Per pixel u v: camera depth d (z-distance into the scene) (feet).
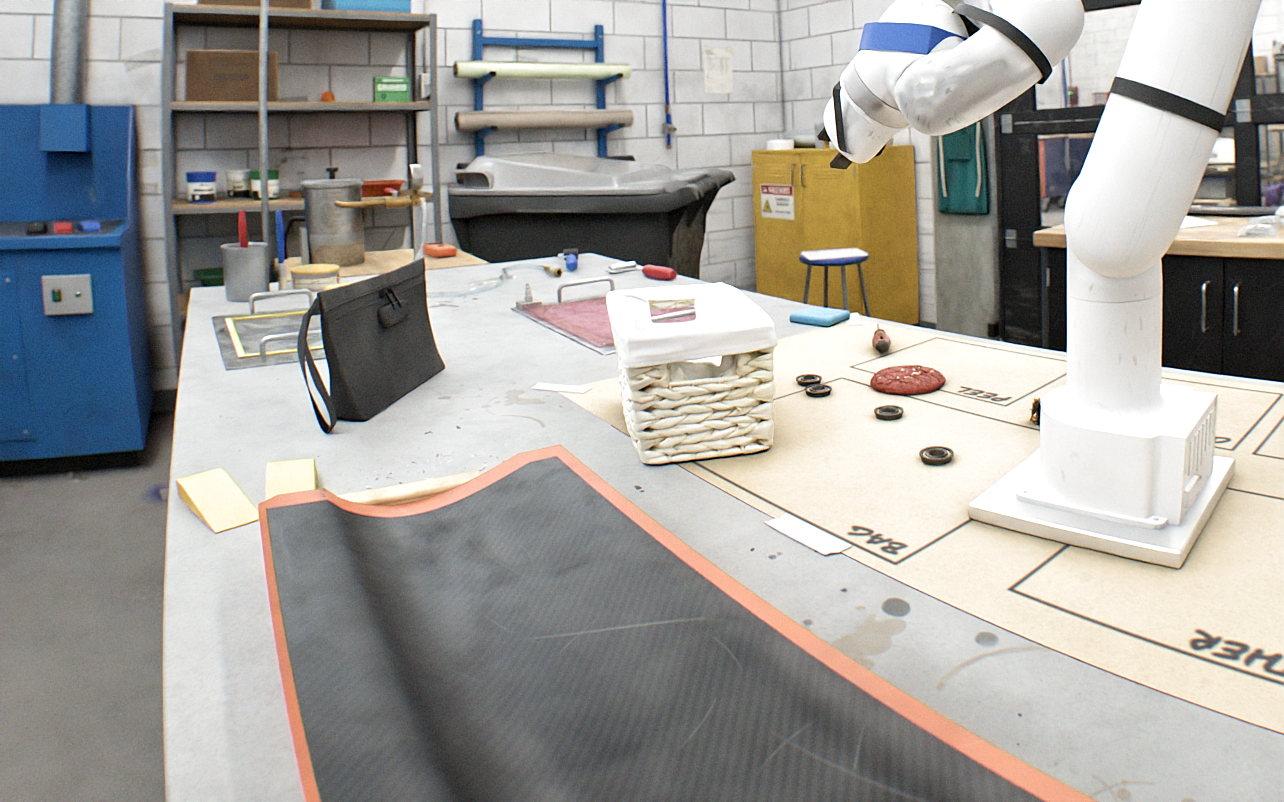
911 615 1.498
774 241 14.987
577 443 2.601
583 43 14.276
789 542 1.877
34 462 6.638
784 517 2.011
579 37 14.375
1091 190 1.641
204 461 2.169
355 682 0.991
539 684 1.138
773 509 2.070
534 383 3.287
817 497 2.133
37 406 6.688
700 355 2.435
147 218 9.586
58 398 6.862
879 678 1.061
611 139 14.615
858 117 2.286
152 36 9.868
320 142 11.350
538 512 1.729
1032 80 2.012
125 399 7.363
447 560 1.558
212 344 3.592
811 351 3.709
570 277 5.896
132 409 7.394
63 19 8.626
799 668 1.092
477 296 5.160
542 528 1.658
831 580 1.675
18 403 6.536
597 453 2.513
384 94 11.018
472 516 1.760
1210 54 1.531
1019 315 12.107
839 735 0.926
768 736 0.957
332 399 2.687
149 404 8.595
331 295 2.754
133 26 9.697
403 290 3.306
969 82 1.967
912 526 1.911
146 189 9.624
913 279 13.925
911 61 2.068
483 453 2.479
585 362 3.625
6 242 6.684
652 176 9.140
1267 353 5.267
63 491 6.402
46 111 8.380
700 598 1.321
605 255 7.850
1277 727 0.936
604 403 3.026
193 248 9.960
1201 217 6.883
